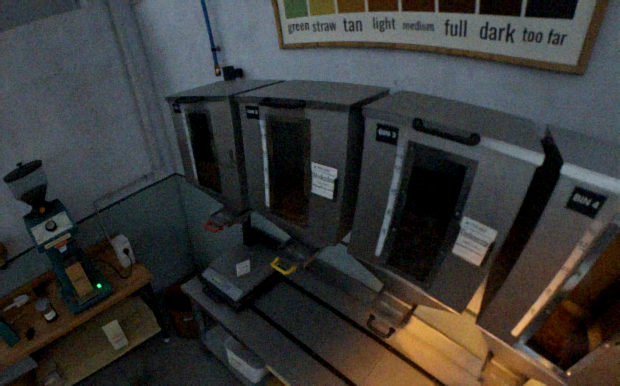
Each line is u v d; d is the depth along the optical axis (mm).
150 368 2065
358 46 609
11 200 1662
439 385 683
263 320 1230
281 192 881
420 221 429
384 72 598
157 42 1460
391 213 485
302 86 670
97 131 1736
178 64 1435
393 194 462
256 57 995
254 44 961
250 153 803
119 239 1811
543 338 248
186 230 2496
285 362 1038
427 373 740
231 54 1094
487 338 348
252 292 1323
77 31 1372
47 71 1414
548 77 199
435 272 427
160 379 1968
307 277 1336
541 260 205
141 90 1739
